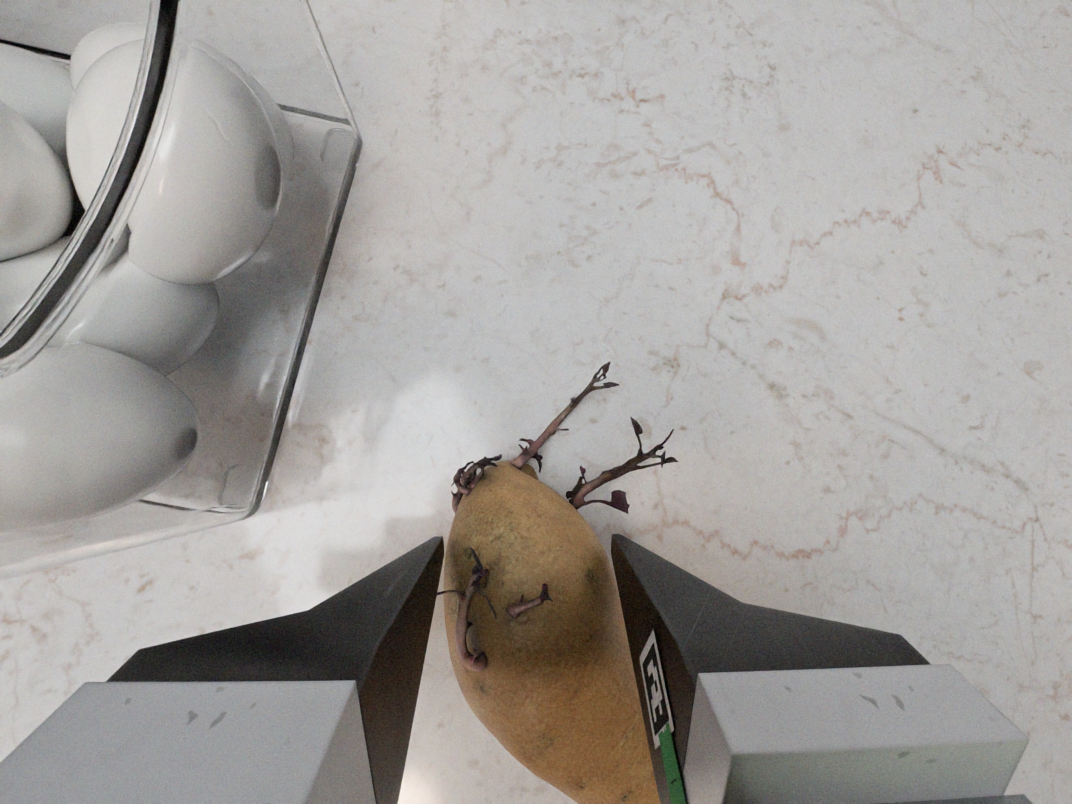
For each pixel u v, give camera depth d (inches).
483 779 5.59
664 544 6.25
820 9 7.83
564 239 6.69
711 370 6.67
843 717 2.16
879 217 7.37
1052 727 6.53
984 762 2.07
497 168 6.72
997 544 6.82
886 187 7.47
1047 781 6.41
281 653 2.63
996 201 7.70
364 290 6.25
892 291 7.21
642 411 6.47
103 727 2.08
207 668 2.52
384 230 6.40
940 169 7.65
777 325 6.89
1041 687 6.59
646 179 6.98
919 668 2.42
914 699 2.24
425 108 6.72
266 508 5.73
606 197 6.86
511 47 7.03
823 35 7.76
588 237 6.73
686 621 2.98
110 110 3.48
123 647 5.34
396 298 6.29
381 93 6.67
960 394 7.10
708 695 2.28
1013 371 7.27
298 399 5.96
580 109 7.01
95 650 5.30
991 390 7.18
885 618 6.46
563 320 6.52
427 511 5.95
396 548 5.85
